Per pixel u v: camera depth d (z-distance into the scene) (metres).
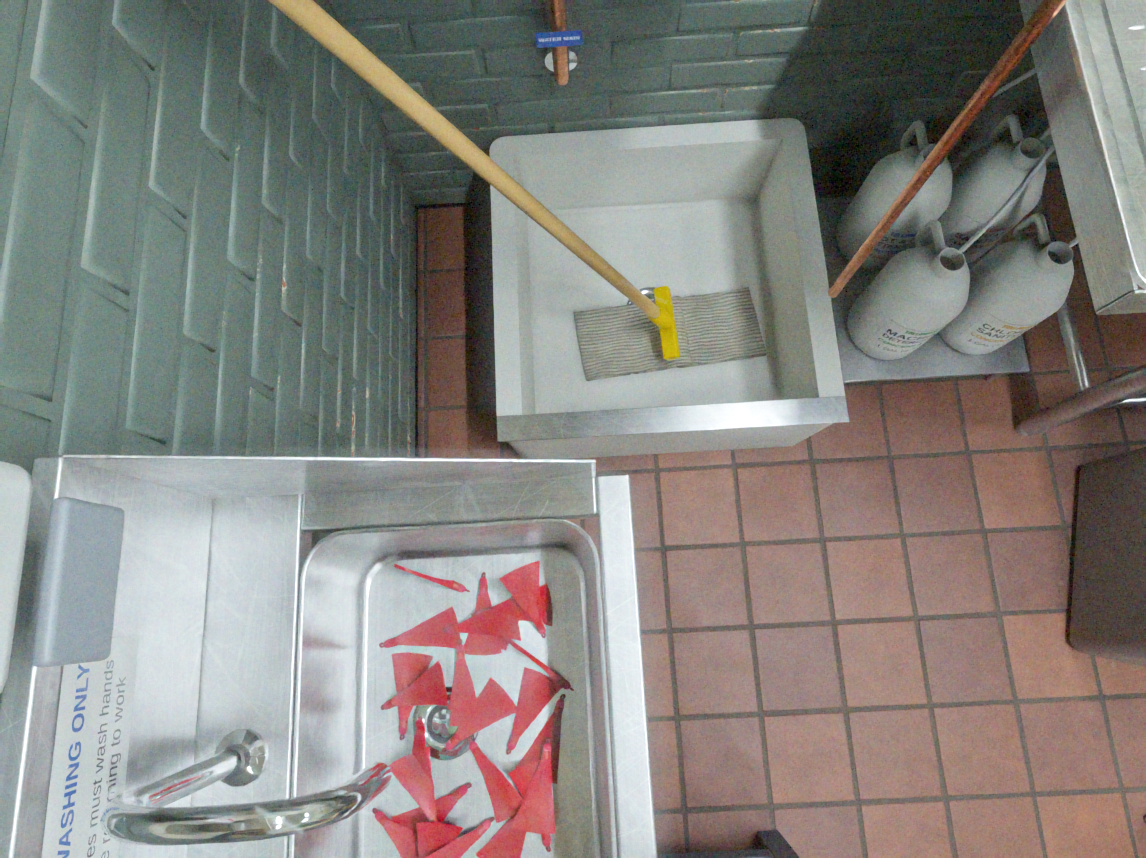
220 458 0.494
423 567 0.758
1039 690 1.384
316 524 0.641
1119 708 1.372
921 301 1.220
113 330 0.566
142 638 0.537
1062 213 1.625
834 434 1.518
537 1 1.126
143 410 0.600
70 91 0.534
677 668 1.415
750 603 1.442
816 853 1.329
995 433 1.508
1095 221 0.669
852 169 1.622
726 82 1.326
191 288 0.685
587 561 0.698
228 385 0.744
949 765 1.358
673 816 1.351
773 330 1.522
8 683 0.433
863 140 1.521
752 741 1.379
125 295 0.591
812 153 1.555
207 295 0.711
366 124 1.307
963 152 1.582
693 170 1.495
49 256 0.502
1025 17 0.753
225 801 0.589
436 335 1.601
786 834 1.338
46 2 0.516
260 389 0.826
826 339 1.308
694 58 1.264
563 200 1.575
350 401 1.126
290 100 0.965
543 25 1.179
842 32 1.222
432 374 1.579
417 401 1.644
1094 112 0.668
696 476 1.506
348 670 0.707
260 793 0.589
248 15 0.843
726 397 1.494
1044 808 1.335
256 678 0.611
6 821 0.414
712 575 1.456
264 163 0.870
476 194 1.642
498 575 0.753
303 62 1.010
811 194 1.379
